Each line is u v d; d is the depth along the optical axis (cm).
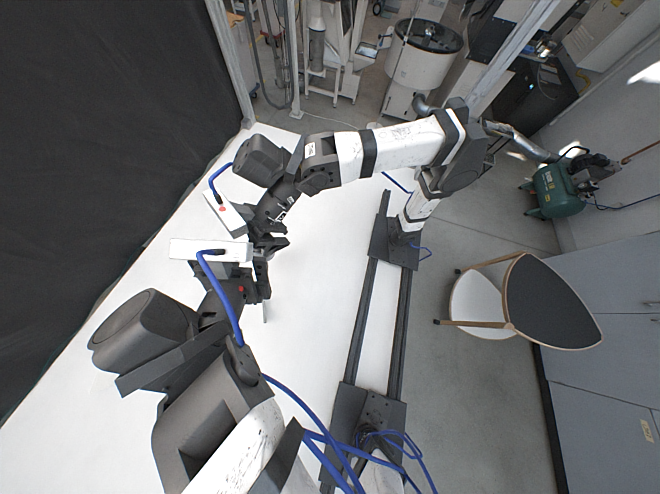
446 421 121.3
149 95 50.5
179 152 62.9
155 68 49.7
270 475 11.9
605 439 98.3
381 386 51.7
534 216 205.7
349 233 71.0
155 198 59.8
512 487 111.3
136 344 13.8
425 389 127.4
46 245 40.6
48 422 42.3
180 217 66.5
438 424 120.2
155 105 52.5
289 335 54.6
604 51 189.7
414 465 110.8
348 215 74.4
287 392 22.5
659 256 99.5
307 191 29.3
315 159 25.7
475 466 113.5
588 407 107.0
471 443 117.9
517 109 236.8
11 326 38.5
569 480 105.5
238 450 12.6
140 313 15.0
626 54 187.2
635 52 177.7
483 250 179.9
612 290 111.7
